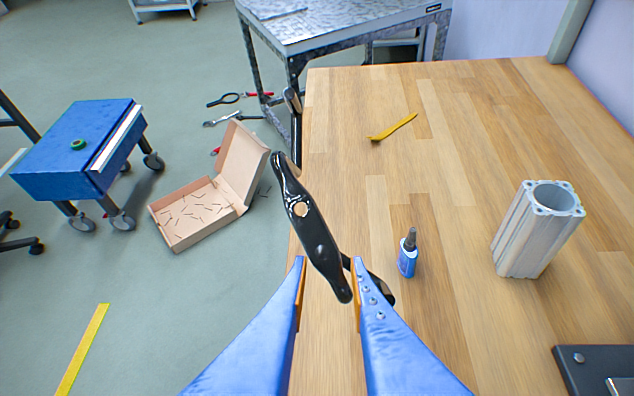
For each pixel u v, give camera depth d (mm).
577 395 423
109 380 1323
